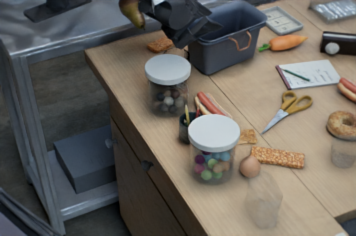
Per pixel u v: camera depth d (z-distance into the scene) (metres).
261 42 1.761
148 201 1.779
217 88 1.603
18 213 1.075
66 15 1.802
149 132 1.476
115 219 2.377
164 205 1.629
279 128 1.486
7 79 2.102
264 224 1.266
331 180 1.359
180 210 1.512
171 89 1.548
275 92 1.590
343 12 1.866
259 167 1.342
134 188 1.891
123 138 1.807
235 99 1.569
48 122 2.799
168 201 1.587
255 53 1.720
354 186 1.345
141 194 1.831
